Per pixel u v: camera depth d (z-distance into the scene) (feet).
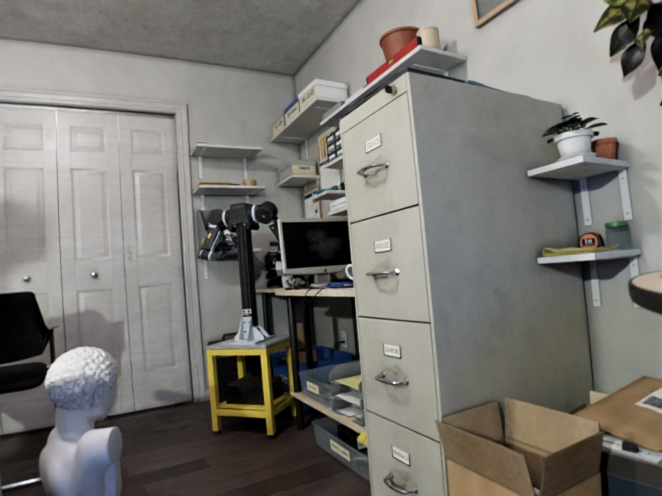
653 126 3.881
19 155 8.252
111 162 9.070
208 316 9.670
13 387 5.952
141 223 9.263
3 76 8.128
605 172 4.294
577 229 4.633
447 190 3.695
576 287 4.466
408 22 6.997
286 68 10.783
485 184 3.930
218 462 6.105
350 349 9.286
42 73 8.471
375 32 7.854
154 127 9.558
